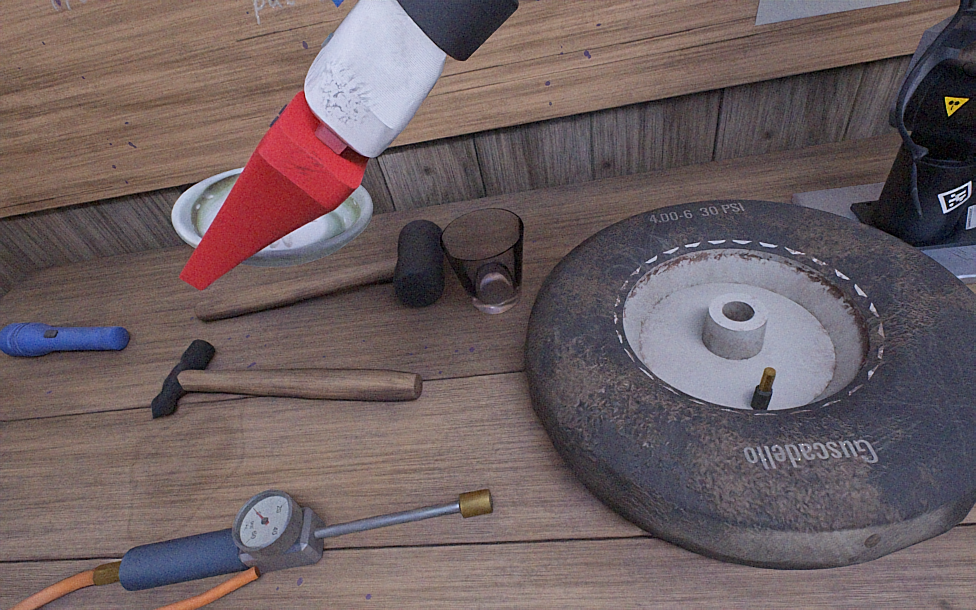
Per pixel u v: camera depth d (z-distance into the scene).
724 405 0.365
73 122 0.658
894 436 0.288
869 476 0.276
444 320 0.561
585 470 0.346
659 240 0.449
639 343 0.420
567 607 0.340
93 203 0.764
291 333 0.599
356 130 0.160
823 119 0.631
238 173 0.282
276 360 0.571
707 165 0.668
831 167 0.613
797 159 0.638
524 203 0.693
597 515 0.380
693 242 0.446
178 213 0.243
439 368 0.513
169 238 0.806
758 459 0.294
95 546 0.449
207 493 0.465
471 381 0.494
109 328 0.631
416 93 0.171
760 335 0.373
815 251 0.406
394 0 0.178
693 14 0.543
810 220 0.426
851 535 0.274
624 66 0.583
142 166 0.700
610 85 0.599
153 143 0.675
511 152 0.679
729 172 0.648
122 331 0.639
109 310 0.716
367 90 0.157
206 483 0.473
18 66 0.610
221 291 0.692
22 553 0.460
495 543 0.381
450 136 0.653
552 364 0.378
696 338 0.408
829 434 0.297
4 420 0.597
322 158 0.161
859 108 0.620
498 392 0.478
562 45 0.570
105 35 0.581
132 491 0.484
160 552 0.394
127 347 0.645
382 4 0.168
